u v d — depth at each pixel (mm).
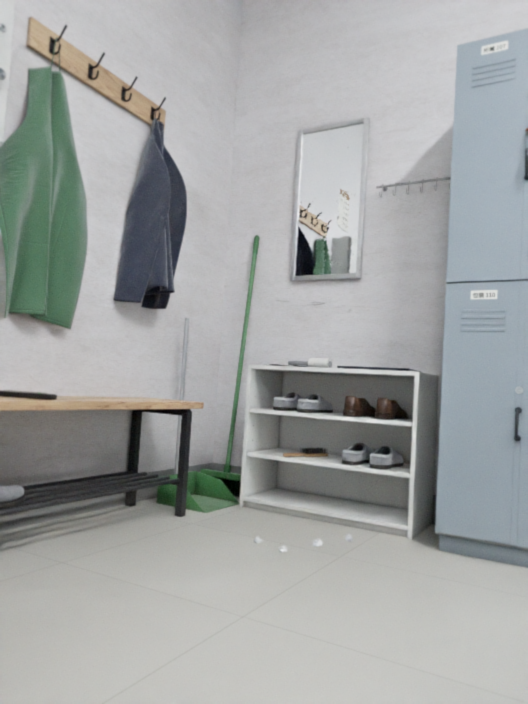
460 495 1913
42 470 2017
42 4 1969
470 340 1936
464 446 1919
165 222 2285
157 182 2306
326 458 2430
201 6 2753
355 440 2543
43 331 2005
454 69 2474
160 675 1026
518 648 1231
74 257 2044
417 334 2463
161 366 2563
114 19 2262
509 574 1749
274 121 2910
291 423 2706
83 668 1035
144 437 2477
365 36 2695
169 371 2613
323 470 2607
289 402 2451
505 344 1880
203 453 2863
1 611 1257
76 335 2134
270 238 2867
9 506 1600
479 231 1949
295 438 2690
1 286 1858
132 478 2178
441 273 2433
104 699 940
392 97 2604
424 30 2555
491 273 1919
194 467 2793
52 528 1948
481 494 1881
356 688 1023
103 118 2224
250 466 2505
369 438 2512
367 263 2601
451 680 1074
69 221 2024
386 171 2591
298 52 2871
